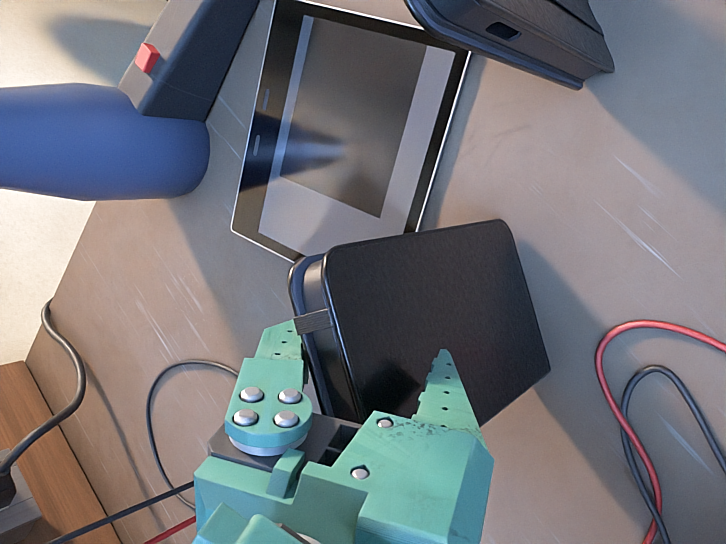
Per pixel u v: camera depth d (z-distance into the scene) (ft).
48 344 2.065
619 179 0.940
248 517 0.445
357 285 0.677
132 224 1.700
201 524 0.472
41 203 2.870
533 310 1.037
